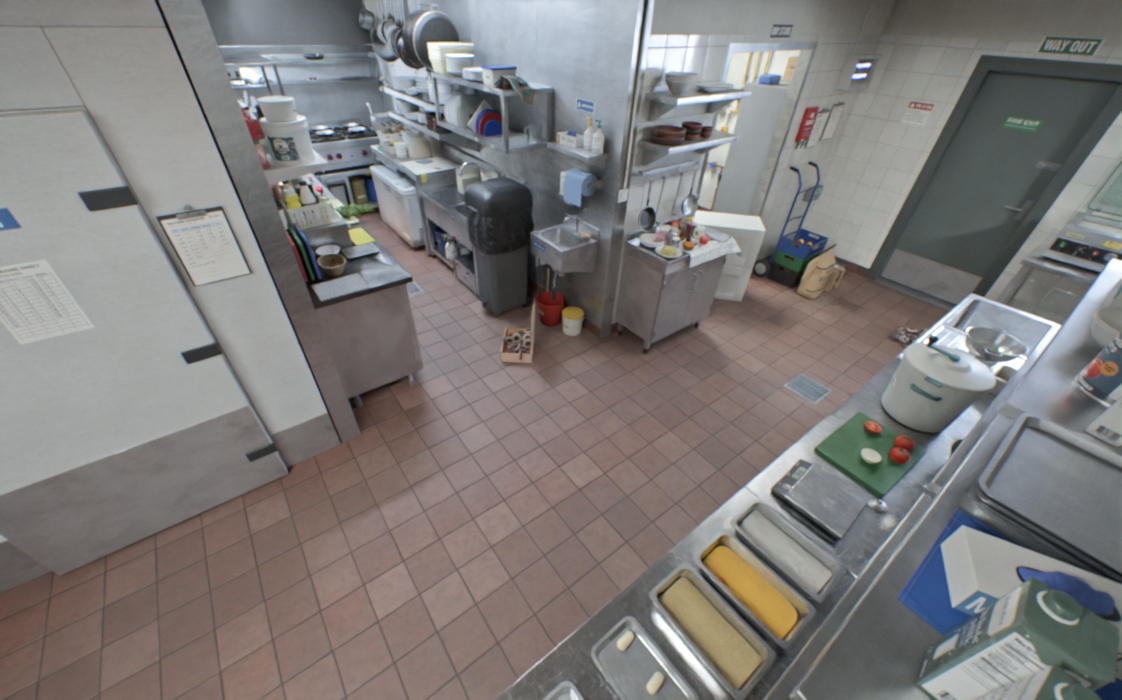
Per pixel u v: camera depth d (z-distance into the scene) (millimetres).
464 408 3173
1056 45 3339
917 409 1890
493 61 3703
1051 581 596
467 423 3060
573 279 3888
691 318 3786
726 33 2945
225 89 1686
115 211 1618
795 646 1267
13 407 1729
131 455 2078
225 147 1773
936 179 4258
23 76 1392
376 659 1948
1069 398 1012
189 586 2166
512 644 2008
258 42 4295
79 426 1894
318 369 2518
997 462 797
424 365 3537
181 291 1866
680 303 3540
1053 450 844
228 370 2146
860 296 4612
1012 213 3925
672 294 3395
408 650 1978
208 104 1679
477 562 2299
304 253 2618
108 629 2011
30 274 1569
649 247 3309
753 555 1410
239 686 1858
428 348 3713
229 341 2157
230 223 1915
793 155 4272
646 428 3070
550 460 2830
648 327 3546
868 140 4487
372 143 5547
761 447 2964
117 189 1583
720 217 4213
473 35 3802
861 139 4534
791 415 3210
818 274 4364
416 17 3685
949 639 556
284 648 1970
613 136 2928
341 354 2806
